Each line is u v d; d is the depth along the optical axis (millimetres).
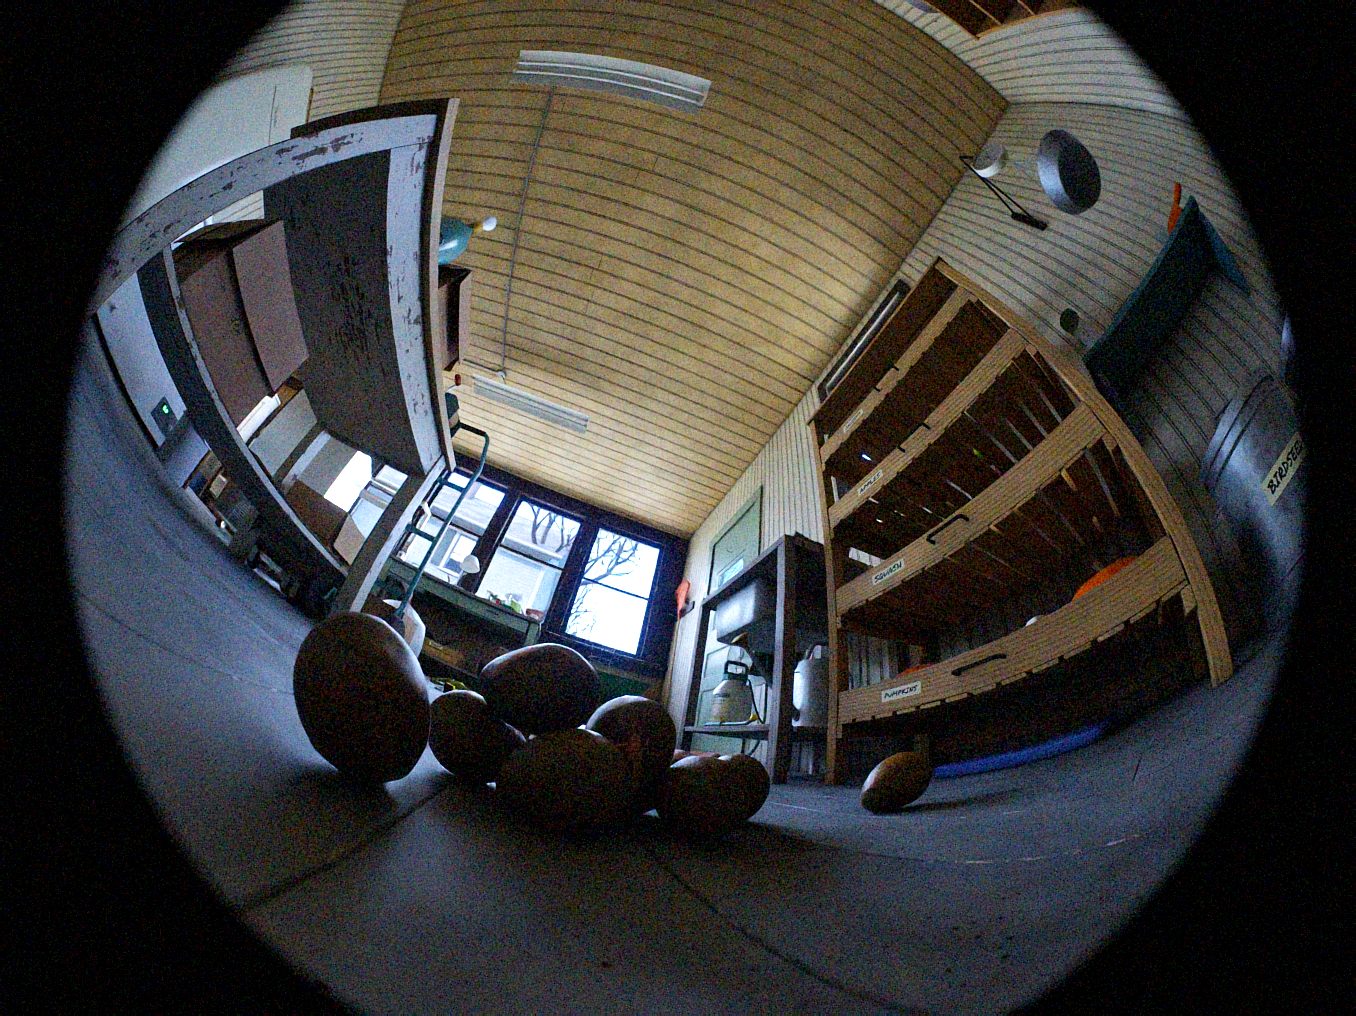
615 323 2599
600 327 2639
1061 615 332
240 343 249
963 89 752
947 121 990
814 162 1497
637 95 1177
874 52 790
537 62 945
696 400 3055
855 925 50
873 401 1088
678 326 2555
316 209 363
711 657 2684
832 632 893
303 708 66
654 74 1072
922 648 956
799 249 1965
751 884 103
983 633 803
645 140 1535
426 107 323
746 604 1372
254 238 174
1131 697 257
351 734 73
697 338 2609
